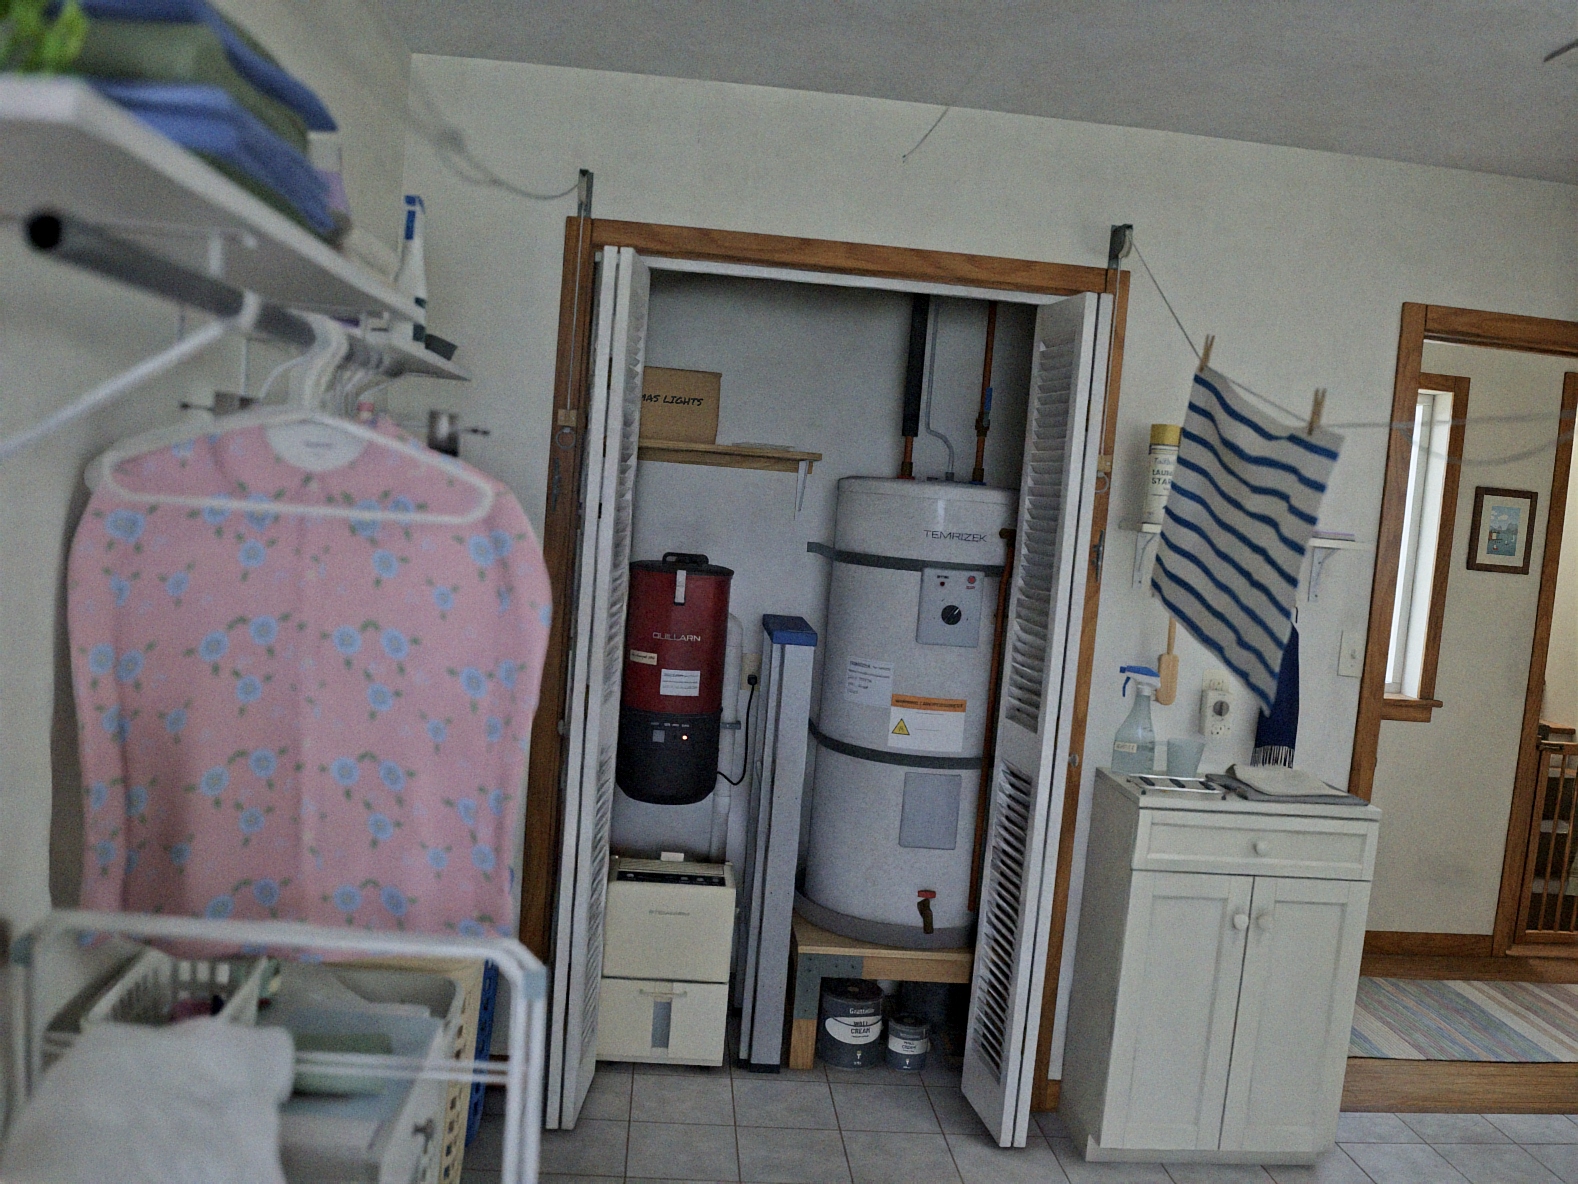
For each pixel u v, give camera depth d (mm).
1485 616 4582
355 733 1537
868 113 2998
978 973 3228
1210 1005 2912
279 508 1419
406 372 2533
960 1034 3676
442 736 1555
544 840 3078
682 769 3615
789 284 3858
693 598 3574
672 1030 3275
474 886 1589
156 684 1481
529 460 3012
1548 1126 3312
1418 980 4379
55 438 1393
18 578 1334
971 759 3404
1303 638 3186
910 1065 3406
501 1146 2857
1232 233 3084
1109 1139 2916
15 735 1350
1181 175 3063
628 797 3959
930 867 3408
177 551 1462
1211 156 3064
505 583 1560
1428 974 4462
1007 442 3947
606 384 2789
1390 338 3135
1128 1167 2980
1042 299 3101
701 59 2817
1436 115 2732
